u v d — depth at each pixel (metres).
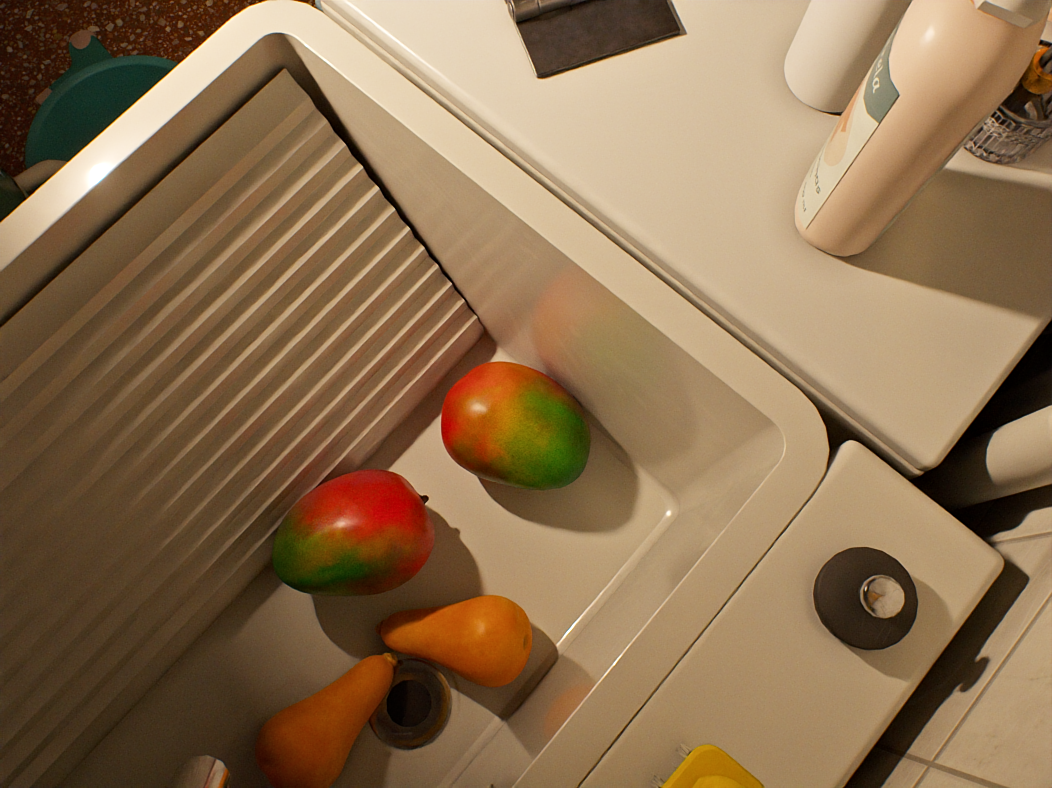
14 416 0.541
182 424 0.609
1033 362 0.761
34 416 0.552
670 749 0.431
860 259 0.531
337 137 0.605
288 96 0.575
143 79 1.448
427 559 0.666
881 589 0.417
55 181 0.515
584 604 0.704
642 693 0.438
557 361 0.669
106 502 0.598
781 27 0.574
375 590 0.644
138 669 0.656
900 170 0.428
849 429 0.536
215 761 0.280
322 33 0.540
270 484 0.672
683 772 0.396
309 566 0.632
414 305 0.692
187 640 0.678
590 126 0.556
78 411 0.566
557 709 0.490
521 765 0.452
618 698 0.437
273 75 0.572
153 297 0.569
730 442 0.543
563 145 0.553
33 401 0.545
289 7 0.546
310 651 0.696
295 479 0.680
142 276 0.560
